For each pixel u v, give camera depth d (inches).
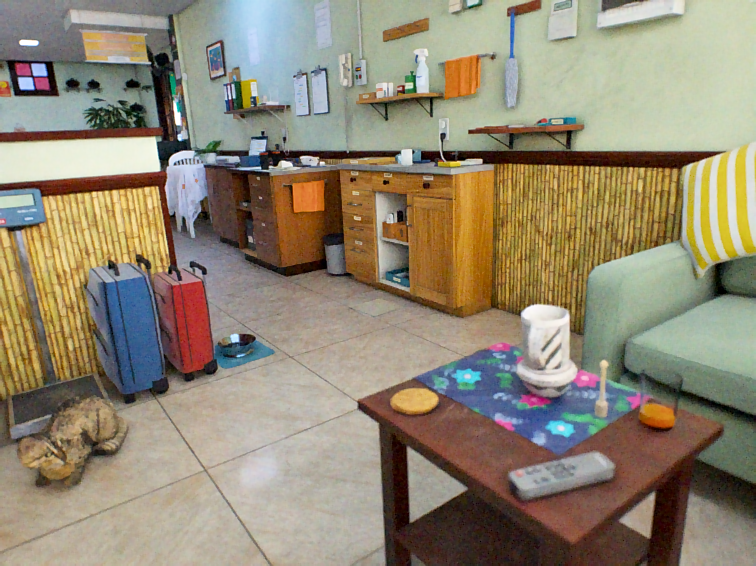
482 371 47.26
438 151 121.12
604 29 85.07
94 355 90.68
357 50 139.10
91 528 55.40
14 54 328.90
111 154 86.31
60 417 63.47
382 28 129.21
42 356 83.29
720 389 48.82
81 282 87.27
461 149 115.83
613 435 36.79
